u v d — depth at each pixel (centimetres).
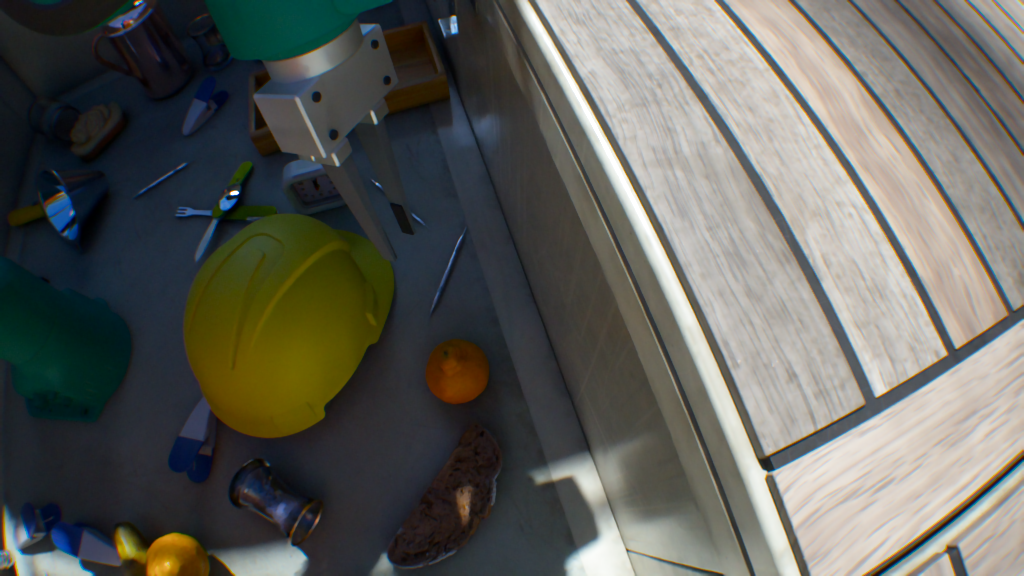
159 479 52.8
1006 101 24.4
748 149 21.0
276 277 46.0
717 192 20.0
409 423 57.2
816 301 18.1
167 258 65.2
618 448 42.6
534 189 45.3
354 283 54.6
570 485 54.9
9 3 13.8
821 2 26.5
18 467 51.2
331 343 50.3
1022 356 17.2
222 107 77.2
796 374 17.0
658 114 21.6
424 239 66.8
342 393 58.4
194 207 68.8
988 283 18.7
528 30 25.7
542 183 41.7
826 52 24.3
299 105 24.8
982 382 16.8
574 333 46.8
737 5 25.5
